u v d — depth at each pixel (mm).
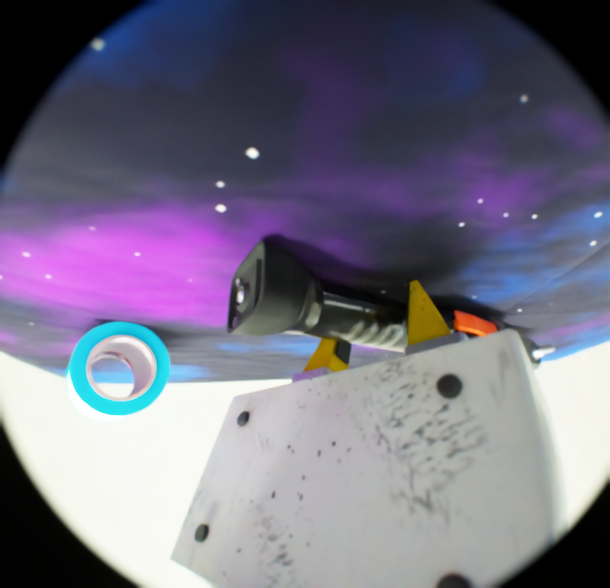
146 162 71
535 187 89
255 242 106
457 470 57
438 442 64
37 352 211
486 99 62
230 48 50
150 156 70
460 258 127
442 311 154
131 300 141
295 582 61
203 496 101
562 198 94
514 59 53
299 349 243
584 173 83
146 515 295
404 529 56
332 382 99
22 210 78
